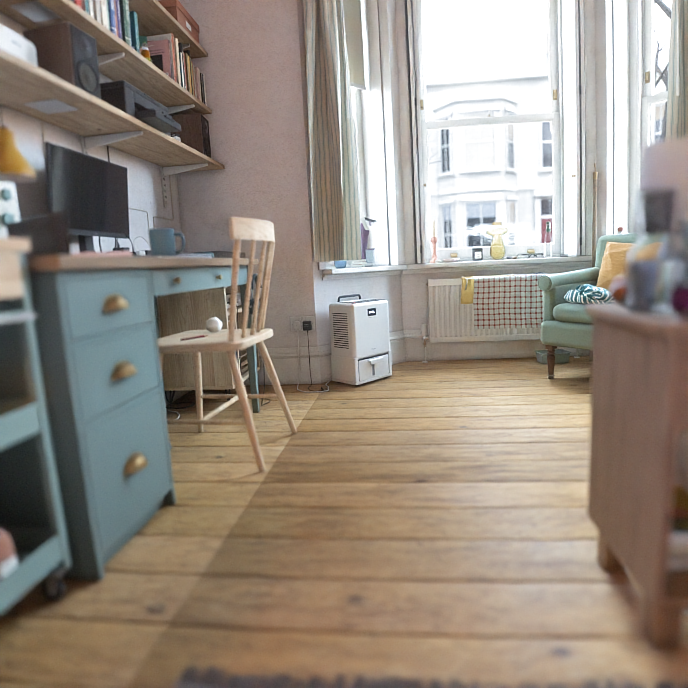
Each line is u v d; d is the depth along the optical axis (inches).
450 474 63.81
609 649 33.44
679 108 105.39
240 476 66.65
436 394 102.62
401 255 131.17
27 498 43.99
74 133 78.67
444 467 66.08
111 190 78.52
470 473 63.74
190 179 114.92
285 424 88.16
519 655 33.58
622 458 36.27
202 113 111.30
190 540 51.02
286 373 118.28
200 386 83.31
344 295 116.81
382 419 88.10
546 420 82.46
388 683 31.96
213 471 68.78
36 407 39.20
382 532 50.77
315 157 111.64
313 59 105.60
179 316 98.51
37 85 57.45
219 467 70.12
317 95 110.43
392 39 123.31
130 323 51.36
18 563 40.82
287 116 110.29
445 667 33.00
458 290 130.90
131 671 33.83
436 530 50.55
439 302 132.13
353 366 111.53
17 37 58.43
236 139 112.34
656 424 30.98
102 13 70.69
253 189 113.61
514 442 73.51
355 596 40.99
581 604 38.20
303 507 57.33
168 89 95.21
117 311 49.07
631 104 123.35
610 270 109.24
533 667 32.45
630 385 34.62
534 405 91.16
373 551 47.44
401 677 32.14
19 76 54.42
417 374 121.83
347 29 122.91
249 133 111.80
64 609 40.68
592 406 42.17
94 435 44.65
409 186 129.41
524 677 31.69
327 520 53.84
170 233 63.29
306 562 46.20
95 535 44.05
